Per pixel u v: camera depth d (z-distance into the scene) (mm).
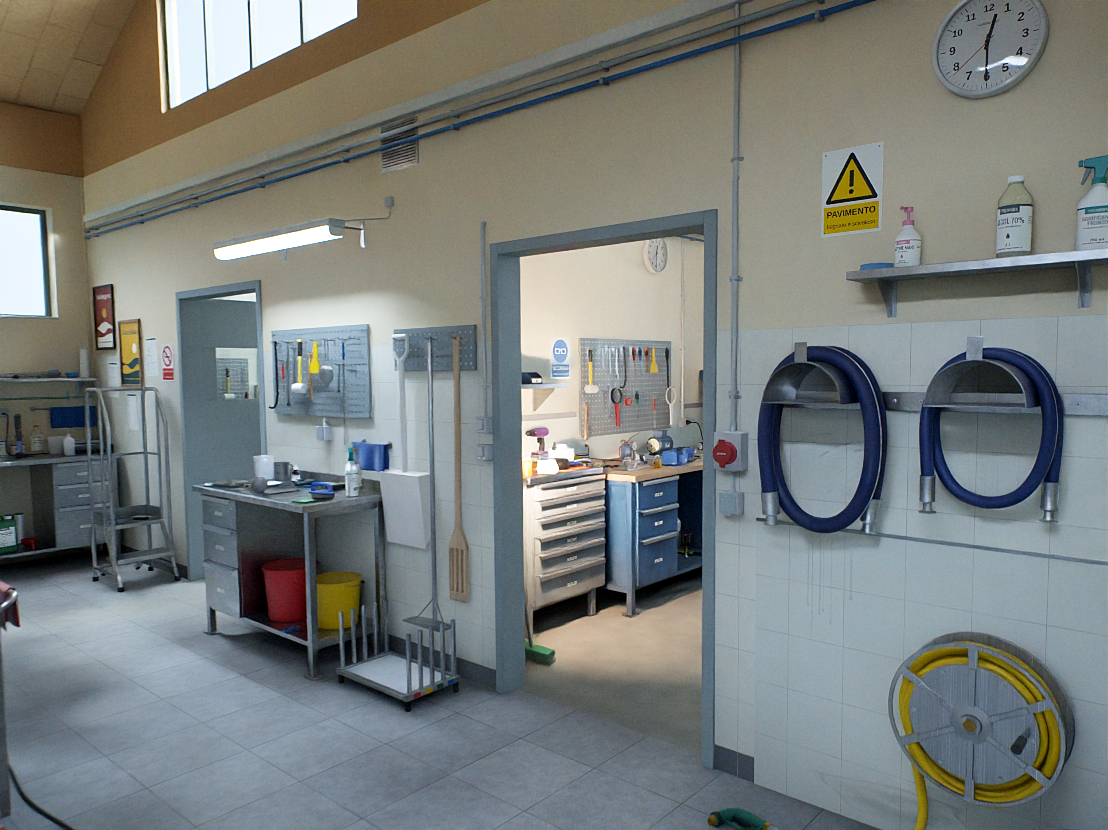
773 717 2979
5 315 6583
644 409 6248
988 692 2327
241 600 4558
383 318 4358
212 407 6181
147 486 6357
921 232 2538
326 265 4677
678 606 5316
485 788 3029
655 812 2855
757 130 2877
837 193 2700
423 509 4143
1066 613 2344
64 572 6387
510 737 3445
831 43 2686
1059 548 2346
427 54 3994
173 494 6203
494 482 3856
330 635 4244
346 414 4606
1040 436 2359
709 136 3003
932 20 2481
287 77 4817
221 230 5457
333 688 3996
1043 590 2378
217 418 6215
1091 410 2257
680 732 3479
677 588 5750
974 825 2545
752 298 2930
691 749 3323
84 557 6900
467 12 3793
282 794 3002
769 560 2949
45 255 6927
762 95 2857
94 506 6612
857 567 2737
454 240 3951
